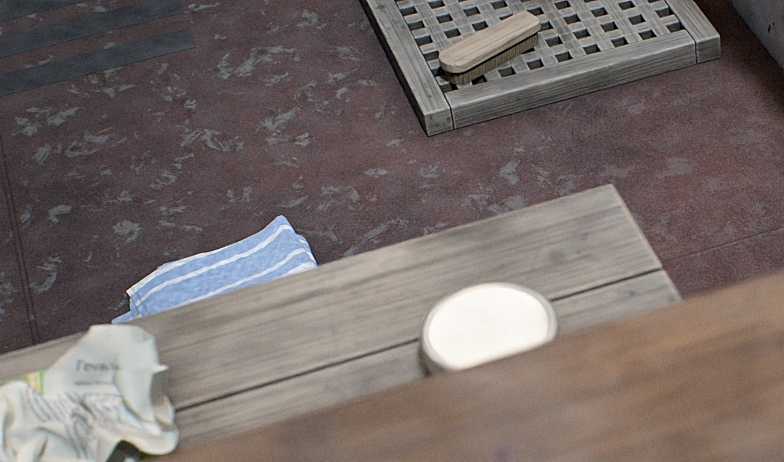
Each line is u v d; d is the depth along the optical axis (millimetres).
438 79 2753
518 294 1208
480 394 705
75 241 2590
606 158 2645
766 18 2781
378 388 1201
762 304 731
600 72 2750
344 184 2644
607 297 1251
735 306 732
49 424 1149
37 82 2895
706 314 729
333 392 1201
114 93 2858
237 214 2609
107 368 1205
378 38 2920
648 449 677
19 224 2628
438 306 1204
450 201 2597
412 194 2615
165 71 2893
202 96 2835
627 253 1284
